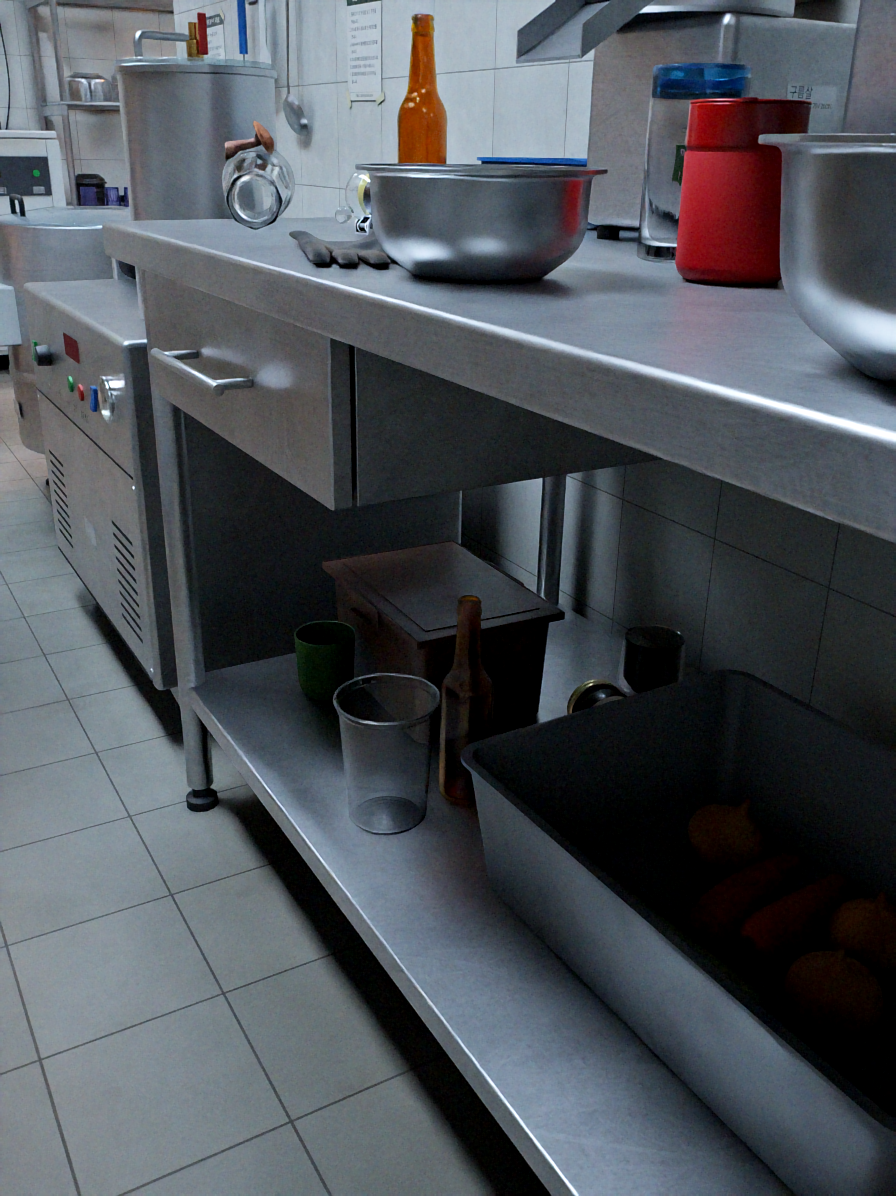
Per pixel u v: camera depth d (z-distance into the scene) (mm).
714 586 1494
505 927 1037
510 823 997
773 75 978
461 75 1800
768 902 1074
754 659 1452
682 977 815
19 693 1879
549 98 1611
